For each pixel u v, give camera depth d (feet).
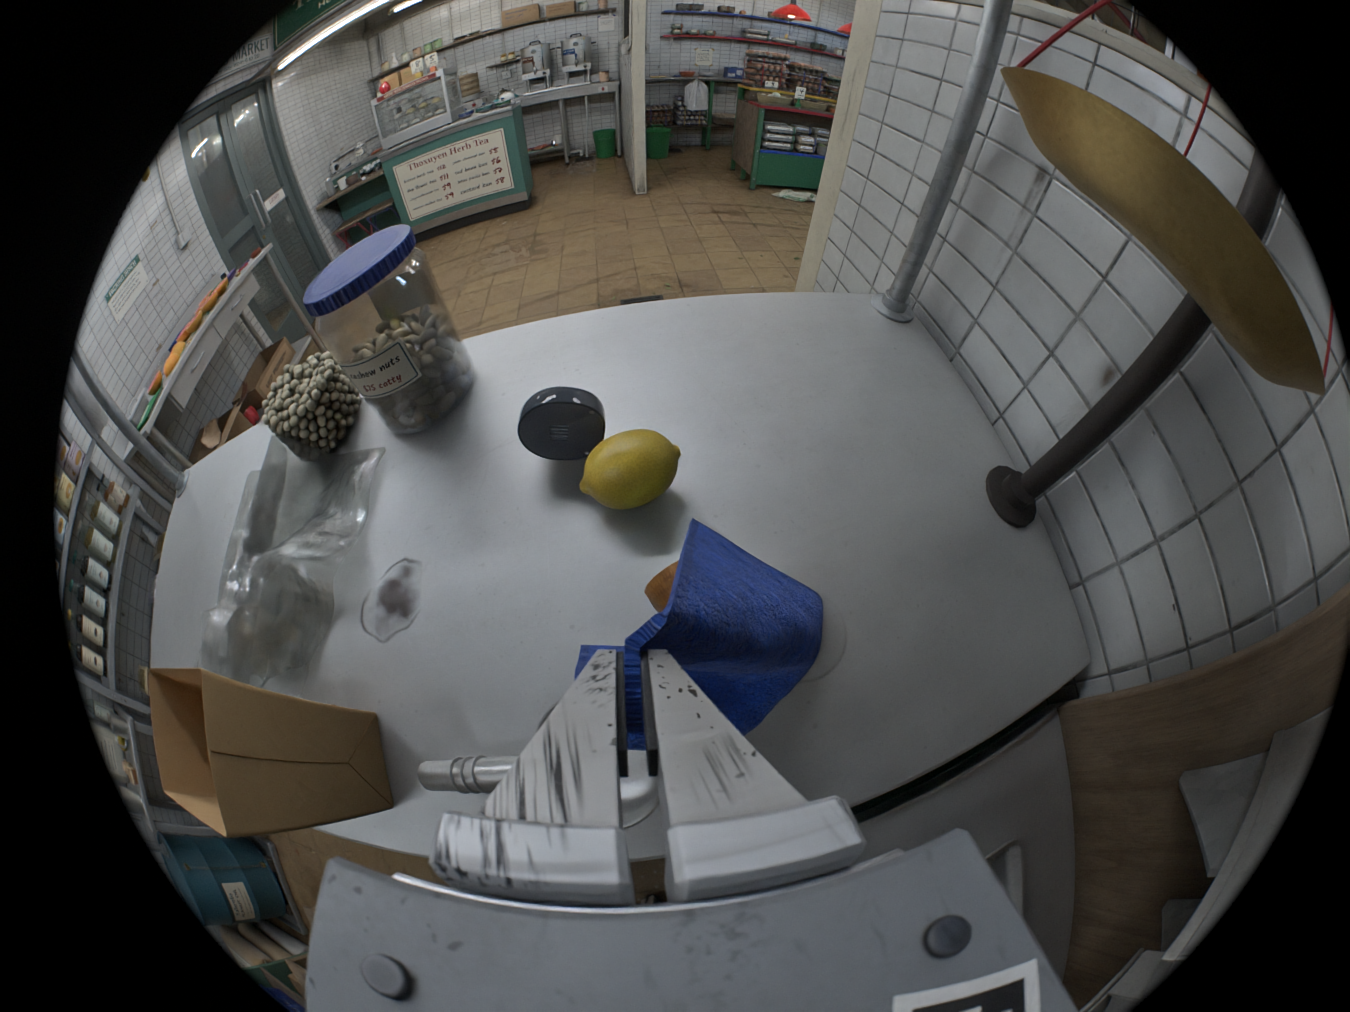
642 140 6.571
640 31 4.024
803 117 7.014
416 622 0.809
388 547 0.888
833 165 1.673
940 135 0.932
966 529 1.013
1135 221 0.171
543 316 5.411
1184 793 0.261
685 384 1.181
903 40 0.739
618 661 0.314
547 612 0.856
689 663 0.458
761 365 1.238
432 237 7.142
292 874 1.401
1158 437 0.584
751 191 8.234
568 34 5.686
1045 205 0.693
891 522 1.009
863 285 1.833
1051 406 0.959
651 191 7.960
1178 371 0.471
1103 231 0.542
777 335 1.315
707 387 1.179
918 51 0.725
